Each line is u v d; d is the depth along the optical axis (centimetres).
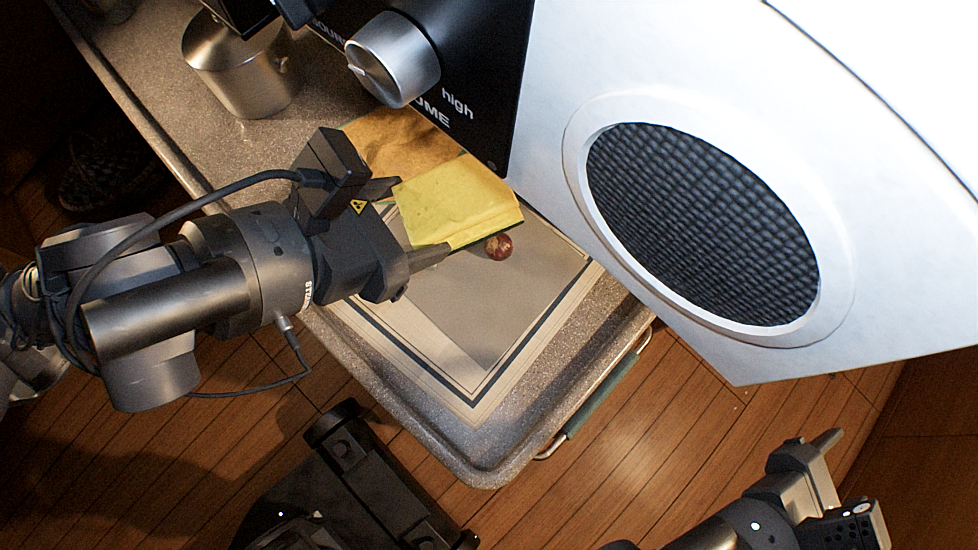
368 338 71.5
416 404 69.0
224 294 27.2
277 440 153.7
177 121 82.0
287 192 77.9
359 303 72.9
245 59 66.9
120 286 25.8
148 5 91.0
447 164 44.9
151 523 143.9
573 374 70.3
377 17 20.5
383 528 130.3
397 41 19.9
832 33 8.3
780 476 36.5
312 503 132.9
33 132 163.9
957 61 6.4
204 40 67.0
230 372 159.6
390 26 19.9
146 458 150.3
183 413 155.2
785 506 33.8
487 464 66.8
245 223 31.9
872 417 155.0
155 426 153.6
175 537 143.0
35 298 31.7
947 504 97.5
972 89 6.5
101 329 22.2
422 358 70.8
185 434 153.2
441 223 43.4
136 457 150.2
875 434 149.3
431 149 79.6
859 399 157.1
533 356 71.0
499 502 149.3
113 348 22.8
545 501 149.3
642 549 144.5
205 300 26.4
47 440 150.0
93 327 22.0
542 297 73.1
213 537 143.7
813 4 8.1
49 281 28.4
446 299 72.9
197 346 161.8
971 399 114.3
